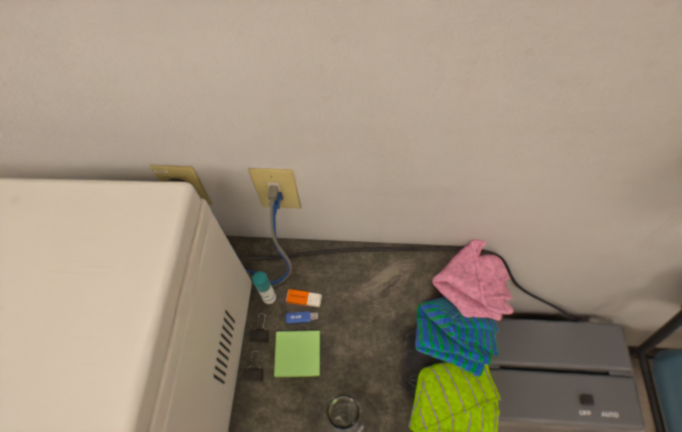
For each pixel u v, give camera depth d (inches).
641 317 47.01
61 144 28.76
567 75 21.22
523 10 18.57
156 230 22.08
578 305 45.42
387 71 21.88
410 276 35.27
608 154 25.74
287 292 35.14
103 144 28.45
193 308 23.87
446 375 29.37
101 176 31.61
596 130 24.17
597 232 33.12
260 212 34.25
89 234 22.16
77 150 29.19
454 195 30.44
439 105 23.53
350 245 36.80
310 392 31.51
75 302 20.52
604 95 22.07
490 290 33.23
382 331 33.32
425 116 24.29
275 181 30.22
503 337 43.51
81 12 20.21
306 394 31.46
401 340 32.93
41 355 19.44
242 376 31.65
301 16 19.62
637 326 49.39
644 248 34.62
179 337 22.22
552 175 27.79
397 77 22.15
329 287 35.17
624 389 40.71
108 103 25.20
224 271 28.66
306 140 26.72
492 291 33.24
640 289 41.08
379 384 31.54
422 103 23.50
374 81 22.48
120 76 23.39
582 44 19.72
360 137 26.14
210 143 27.61
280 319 34.13
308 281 35.49
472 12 18.84
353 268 35.83
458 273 33.13
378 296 34.62
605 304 44.70
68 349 19.51
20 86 24.52
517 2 18.29
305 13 19.48
